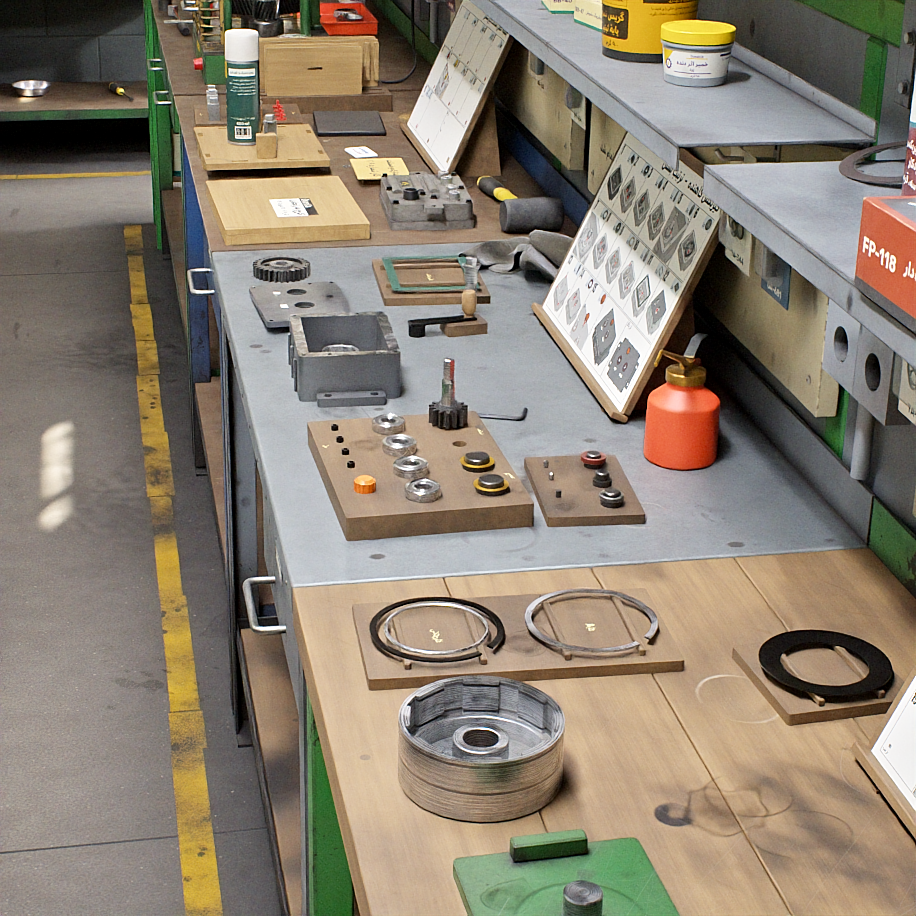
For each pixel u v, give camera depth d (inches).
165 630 141.51
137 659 137.30
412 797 59.42
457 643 68.42
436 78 144.34
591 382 93.62
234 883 112.05
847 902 55.04
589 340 97.15
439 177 127.01
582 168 121.16
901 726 60.88
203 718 129.67
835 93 80.15
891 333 52.57
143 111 272.88
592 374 95.22
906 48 71.90
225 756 125.21
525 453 86.63
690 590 73.84
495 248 114.12
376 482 80.45
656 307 90.59
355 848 57.15
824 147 78.19
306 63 152.32
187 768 123.70
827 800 60.07
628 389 90.39
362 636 68.78
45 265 228.12
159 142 226.77
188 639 140.26
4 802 119.59
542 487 81.85
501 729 60.89
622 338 93.19
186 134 145.51
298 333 94.50
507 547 77.18
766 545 77.85
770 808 59.58
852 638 68.54
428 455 83.37
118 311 212.20
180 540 156.34
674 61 81.06
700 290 95.63
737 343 94.51
